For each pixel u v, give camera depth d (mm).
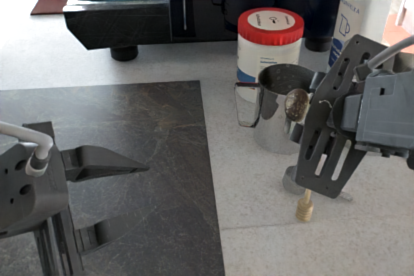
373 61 300
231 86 781
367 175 592
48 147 216
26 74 815
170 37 797
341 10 716
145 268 470
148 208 388
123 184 575
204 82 793
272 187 573
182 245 495
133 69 832
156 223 521
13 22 3150
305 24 811
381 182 581
